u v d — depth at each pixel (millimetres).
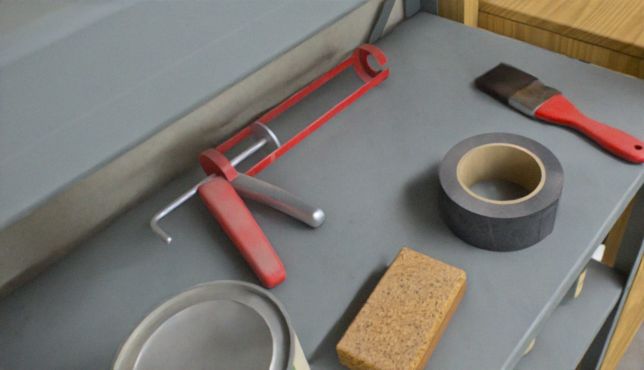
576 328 836
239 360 322
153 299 504
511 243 500
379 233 538
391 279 463
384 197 572
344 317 474
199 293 359
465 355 439
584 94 667
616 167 575
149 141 597
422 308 440
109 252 550
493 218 479
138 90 96
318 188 590
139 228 570
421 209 556
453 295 449
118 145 97
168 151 621
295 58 714
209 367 321
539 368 796
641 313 1715
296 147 642
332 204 571
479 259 505
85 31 85
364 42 809
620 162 579
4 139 82
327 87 725
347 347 422
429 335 424
